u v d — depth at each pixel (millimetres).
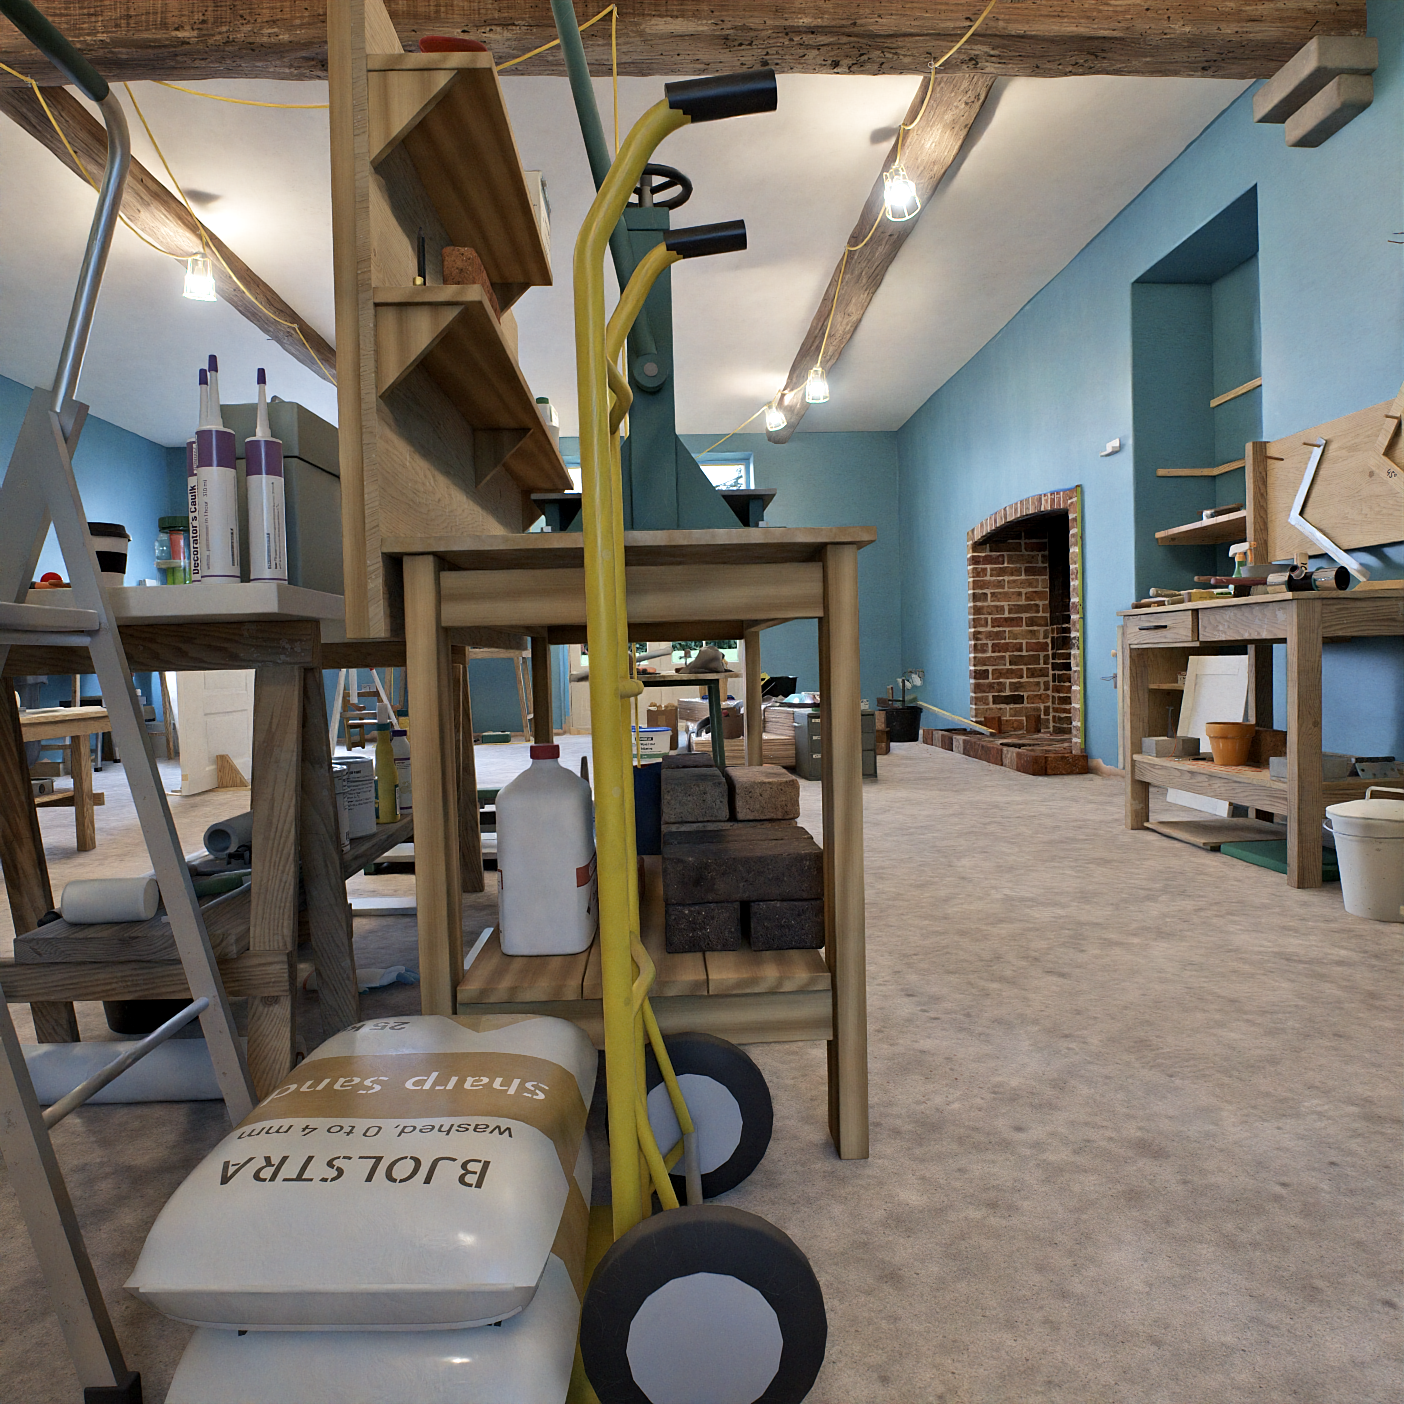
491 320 1251
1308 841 2568
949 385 7401
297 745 1409
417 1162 795
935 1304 963
